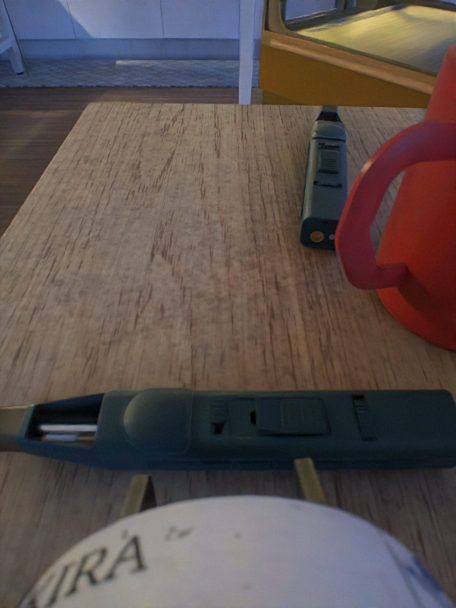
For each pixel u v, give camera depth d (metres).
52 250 0.203
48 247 0.204
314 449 0.115
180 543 0.053
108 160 0.265
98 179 0.249
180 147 0.277
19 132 1.950
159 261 0.197
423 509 0.120
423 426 0.118
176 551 0.052
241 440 0.116
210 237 0.210
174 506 0.064
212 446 0.115
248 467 0.120
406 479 0.126
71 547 0.113
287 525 0.056
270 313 0.174
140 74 2.490
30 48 2.648
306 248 0.204
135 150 0.275
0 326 0.169
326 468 0.121
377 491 0.124
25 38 2.546
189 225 0.217
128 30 2.503
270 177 0.250
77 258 0.198
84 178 0.250
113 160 0.265
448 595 0.105
